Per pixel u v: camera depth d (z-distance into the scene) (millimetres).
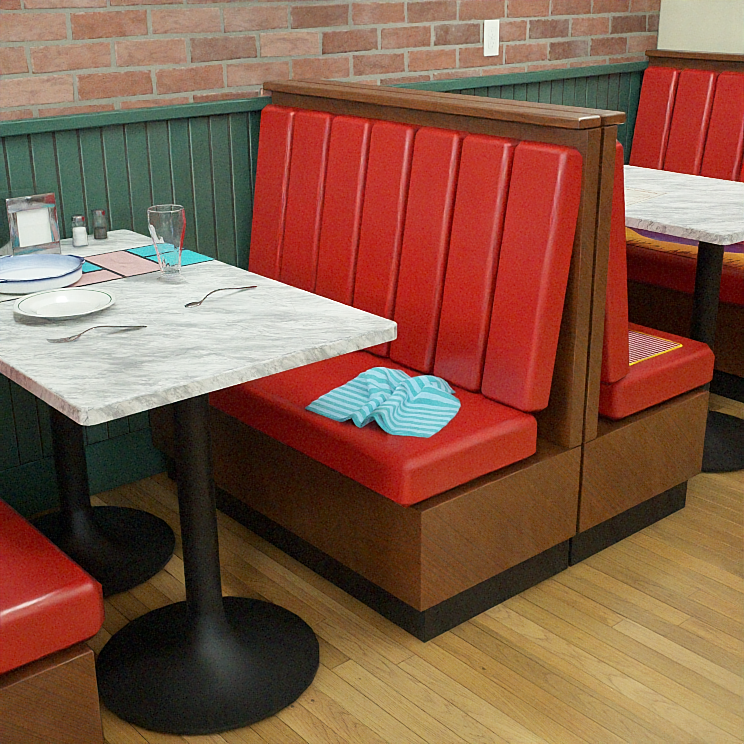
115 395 1726
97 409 1686
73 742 1795
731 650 2331
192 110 2923
